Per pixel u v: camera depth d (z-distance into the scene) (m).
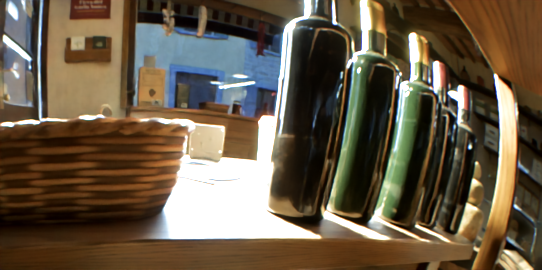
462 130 0.235
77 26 1.481
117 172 0.196
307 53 0.177
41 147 0.176
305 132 0.213
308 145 0.216
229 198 0.317
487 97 1.127
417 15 1.109
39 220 0.216
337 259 0.242
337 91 0.184
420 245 0.261
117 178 0.200
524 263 0.167
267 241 0.217
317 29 0.159
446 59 1.563
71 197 0.206
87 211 0.216
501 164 0.118
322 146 0.212
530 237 0.969
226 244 0.212
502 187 0.126
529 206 0.824
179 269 0.217
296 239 0.222
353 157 0.254
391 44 1.456
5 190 0.194
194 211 0.264
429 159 0.232
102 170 0.193
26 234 0.202
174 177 0.223
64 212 0.214
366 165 0.247
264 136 0.460
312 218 0.250
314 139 0.212
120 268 0.208
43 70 1.616
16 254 0.187
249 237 0.215
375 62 0.186
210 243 0.209
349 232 0.249
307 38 0.170
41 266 0.196
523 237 1.141
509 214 0.122
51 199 0.205
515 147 0.078
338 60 0.168
